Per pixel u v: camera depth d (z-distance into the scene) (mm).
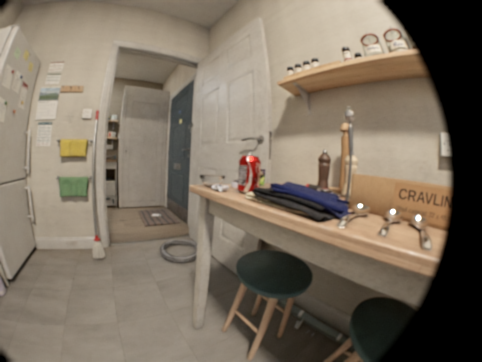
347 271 178
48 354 292
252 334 597
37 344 308
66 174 1196
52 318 496
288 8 678
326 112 664
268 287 444
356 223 195
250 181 453
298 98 808
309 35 628
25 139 931
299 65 646
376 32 281
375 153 455
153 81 3276
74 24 944
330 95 624
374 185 231
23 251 813
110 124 3044
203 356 487
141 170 2879
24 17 610
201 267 605
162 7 1239
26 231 920
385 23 213
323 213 246
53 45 906
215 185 515
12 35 388
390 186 195
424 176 243
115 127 3101
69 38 967
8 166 713
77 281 860
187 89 2225
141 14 1234
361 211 241
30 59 698
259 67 911
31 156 1013
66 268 957
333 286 584
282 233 314
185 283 1046
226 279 1100
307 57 690
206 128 1508
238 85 1107
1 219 603
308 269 507
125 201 2795
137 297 853
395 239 113
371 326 167
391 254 100
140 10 1216
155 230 1969
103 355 410
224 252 1285
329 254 215
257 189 360
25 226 916
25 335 312
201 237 602
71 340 423
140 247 1514
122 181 2748
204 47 1638
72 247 1246
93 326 555
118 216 2337
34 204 1061
